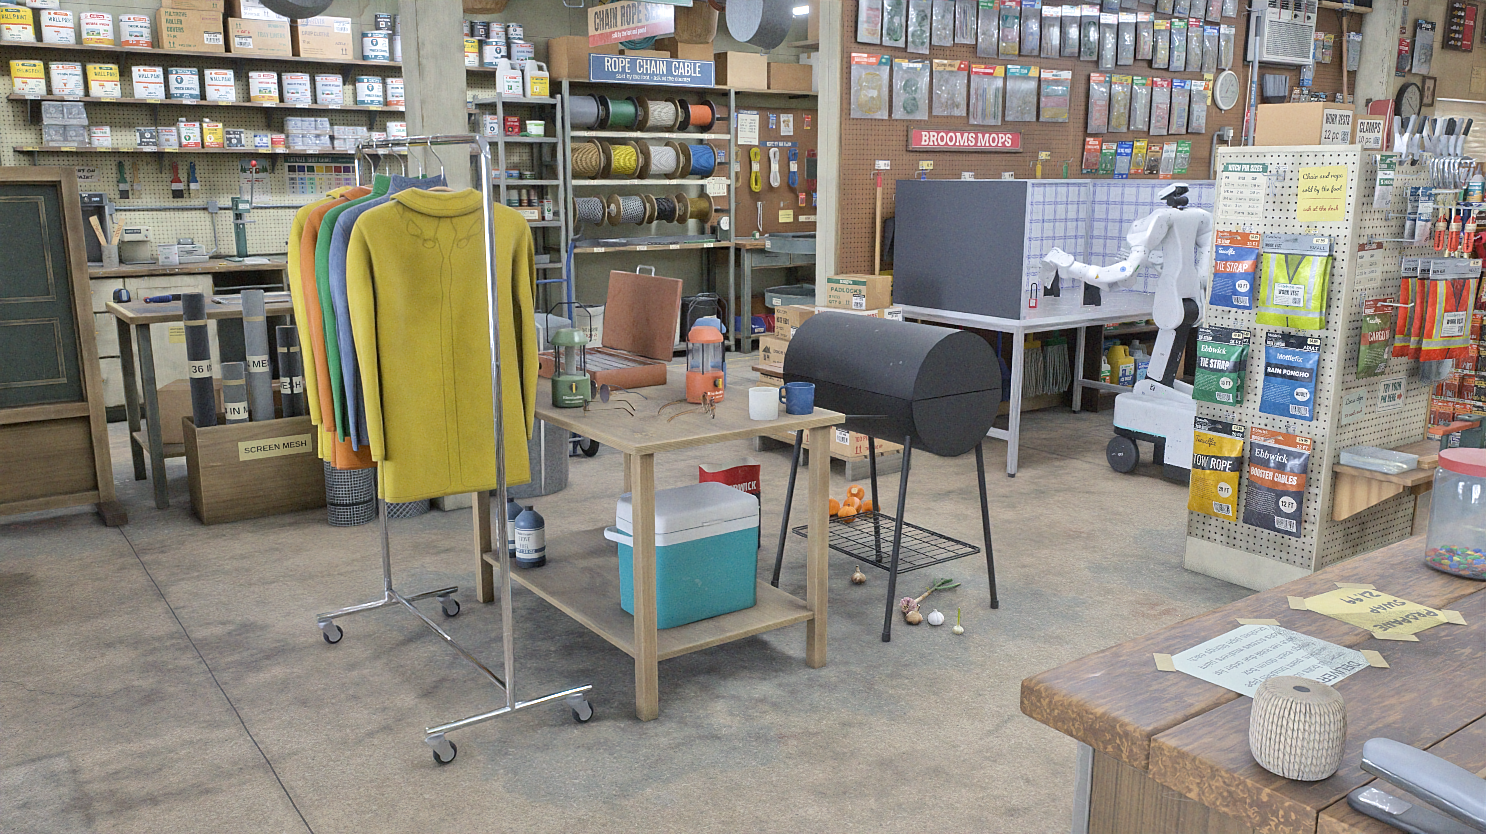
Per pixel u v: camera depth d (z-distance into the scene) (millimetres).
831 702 3282
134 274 6802
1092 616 3919
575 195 9076
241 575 4308
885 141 6204
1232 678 1201
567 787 2828
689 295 9853
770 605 3521
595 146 8768
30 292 4829
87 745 3032
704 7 6999
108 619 3884
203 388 4932
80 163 7106
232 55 7263
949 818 2694
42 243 4823
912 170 6352
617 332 4070
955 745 3037
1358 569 1534
